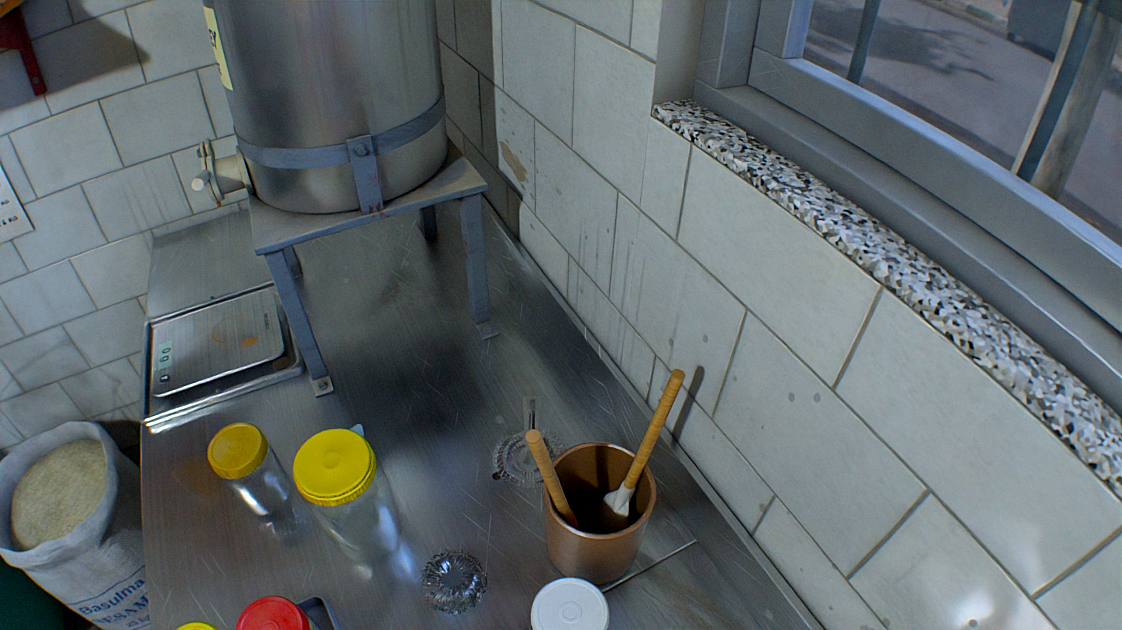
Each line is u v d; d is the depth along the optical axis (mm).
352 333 883
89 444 1160
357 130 620
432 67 670
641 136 527
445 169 766
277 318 870
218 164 676
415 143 686
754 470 526
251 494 664
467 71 901
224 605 553
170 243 1055
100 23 785
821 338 399
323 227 664
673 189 509
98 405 1213
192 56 913
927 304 309
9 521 976
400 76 620
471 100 926
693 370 572
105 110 877
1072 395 253
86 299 1057
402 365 837
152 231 1064
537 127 727
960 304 308
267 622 452
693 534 647
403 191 706
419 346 867
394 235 1076
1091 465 229
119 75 857
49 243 946
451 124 1071
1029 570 273
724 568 601
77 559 959
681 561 625
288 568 597
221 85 975
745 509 556
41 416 1135
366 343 868
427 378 821
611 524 614
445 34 946
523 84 724
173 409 733
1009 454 276
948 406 311
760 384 480
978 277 315
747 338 479
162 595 550
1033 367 269
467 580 574
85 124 869
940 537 336
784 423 464
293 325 730
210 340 829
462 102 972
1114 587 219
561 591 499
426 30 633
